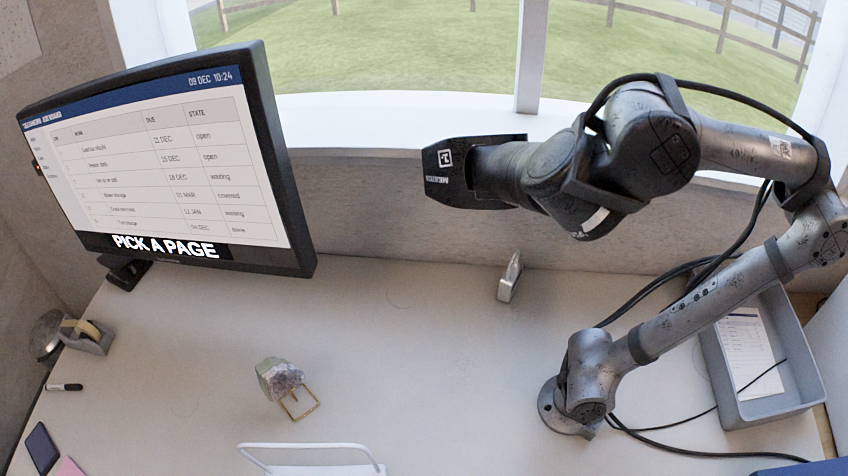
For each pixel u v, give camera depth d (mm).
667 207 618
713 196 581
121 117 384
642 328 409
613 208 269
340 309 707
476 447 517
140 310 702
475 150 419
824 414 456
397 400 578
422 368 617
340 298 725
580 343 490
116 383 572
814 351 542
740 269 305
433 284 743
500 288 679
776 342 568
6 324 985
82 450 459
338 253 810
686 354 590
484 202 433
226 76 343
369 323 683
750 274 294
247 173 428
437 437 532
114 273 760
